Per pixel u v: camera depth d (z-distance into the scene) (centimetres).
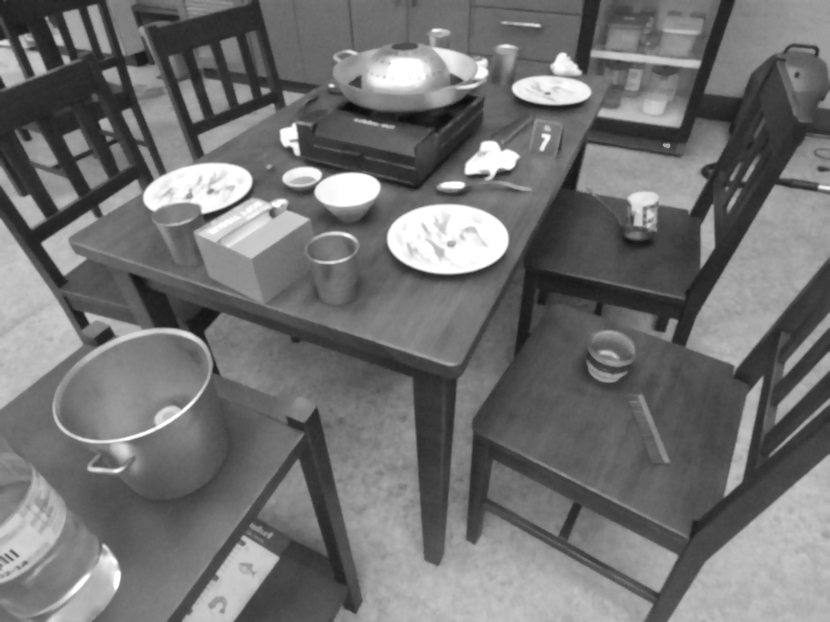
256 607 102.1
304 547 110.6
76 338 181.9
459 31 278.4
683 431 96.1
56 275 130.0
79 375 59.6
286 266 79.8
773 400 81.8
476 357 171.8
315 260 72.5
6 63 415.7
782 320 93.7
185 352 65.0
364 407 157.5
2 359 175.1
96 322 83.9
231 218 80.9
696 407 100.0
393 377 166.0
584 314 119.9
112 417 64.5
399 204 99.5
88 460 67.4
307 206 99.6
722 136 292.2
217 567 59.2
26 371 170.9
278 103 192.6
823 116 285.9
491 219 91.6
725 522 76.0
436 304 78.0
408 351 71.1
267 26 324.9
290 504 134.9
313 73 331.7
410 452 145.7
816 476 138.0
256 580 105.7
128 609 54.2
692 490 87.4
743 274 201.2
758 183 102.5
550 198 100.7
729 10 222.9
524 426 97.5
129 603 54.6
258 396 74.7
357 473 141.1
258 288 76.8
